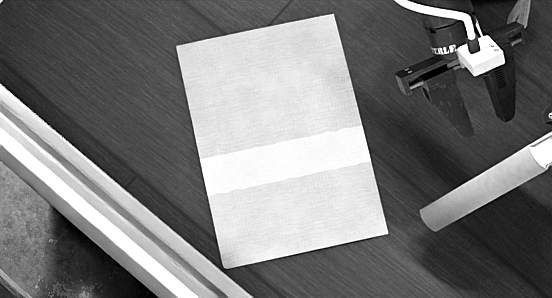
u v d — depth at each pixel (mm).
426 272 1312
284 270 1314
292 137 1335
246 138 1335
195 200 1328
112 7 1368
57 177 583
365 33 1359
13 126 588
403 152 1335
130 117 1345
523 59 1353
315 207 1321
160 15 1365
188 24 1363
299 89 1344
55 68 1356
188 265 580
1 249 2156
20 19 1367
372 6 1365
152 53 1358
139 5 1368
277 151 1332
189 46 1354
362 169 1328
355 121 1337
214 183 1327
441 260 1314
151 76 1353
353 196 1323
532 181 1329
